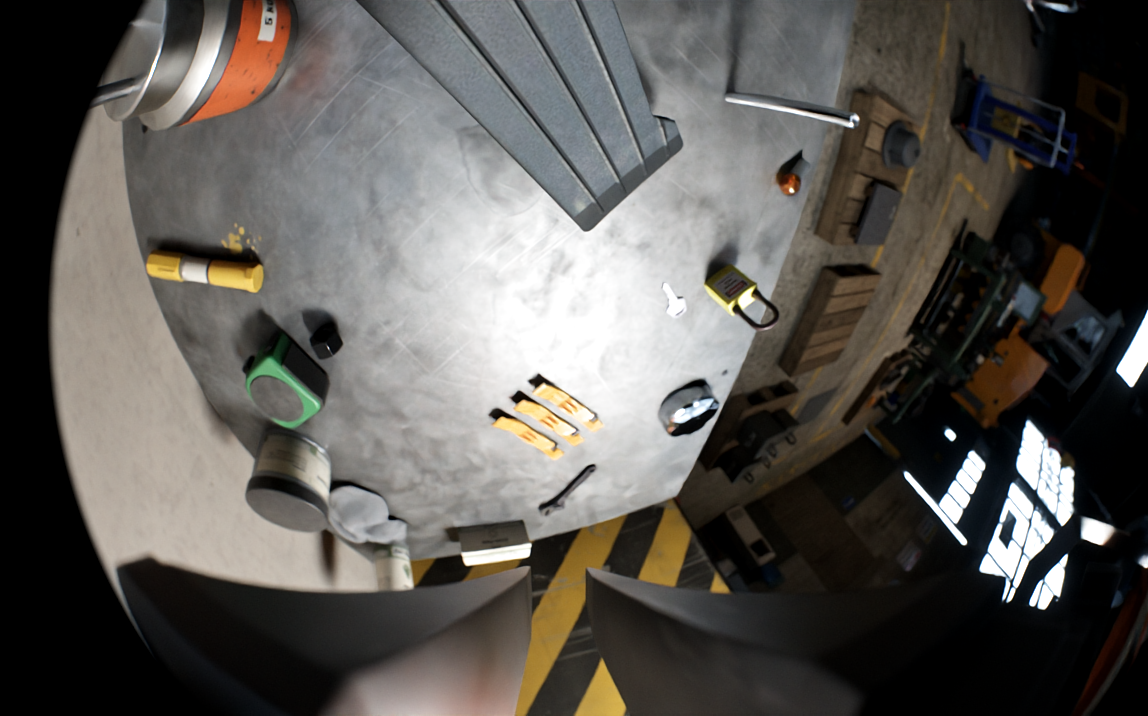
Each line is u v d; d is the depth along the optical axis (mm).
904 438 6231
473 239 234
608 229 281
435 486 372
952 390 5240
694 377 464
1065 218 7245
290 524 193
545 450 407
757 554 3864
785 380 2521
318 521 211
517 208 236
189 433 118
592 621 57
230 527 135
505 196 227
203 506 104
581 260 287
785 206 352
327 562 314
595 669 440
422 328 253
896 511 4775
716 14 197
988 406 4692
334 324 208
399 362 258
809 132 304
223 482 153
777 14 210
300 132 124
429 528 424
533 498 484
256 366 152
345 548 395
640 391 430
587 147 165
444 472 364
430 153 183
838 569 3886
